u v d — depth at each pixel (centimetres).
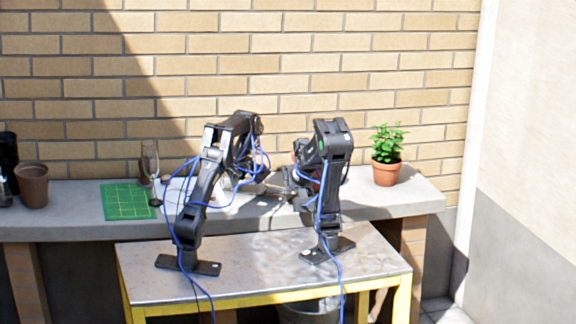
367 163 290.4
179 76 242.1
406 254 273.7
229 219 228.1
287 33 261.0
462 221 315.6
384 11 279.8
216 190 243.8
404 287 221.7
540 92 268.4
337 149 209.4
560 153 258.7
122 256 191.7
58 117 219.0
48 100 216.2
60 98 218.6
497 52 291.7
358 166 287.0
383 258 224.8
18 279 191.9
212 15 243.9
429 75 296.4
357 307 250.2
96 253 235.0
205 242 211.8
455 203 317.7
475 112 305.6
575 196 251.8
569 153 254.6
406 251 273.4
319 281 205.1
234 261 205.4
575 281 251.4
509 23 284.8
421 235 275.4
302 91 268.9
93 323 237.9
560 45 258.8
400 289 221.1
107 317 241.1
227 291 189.4
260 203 242.4
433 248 317.0
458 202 318.2
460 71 303.6
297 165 230.2
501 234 290.2
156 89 238.0
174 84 241.4
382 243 233.9
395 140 270.5
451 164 311.9
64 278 228.7
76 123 223.3
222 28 246.9
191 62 243.2
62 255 227.2
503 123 288.4
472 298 309.9
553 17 262.0
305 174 234.6
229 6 246.6
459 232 318.0
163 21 234.6
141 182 234.8
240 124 227.3
